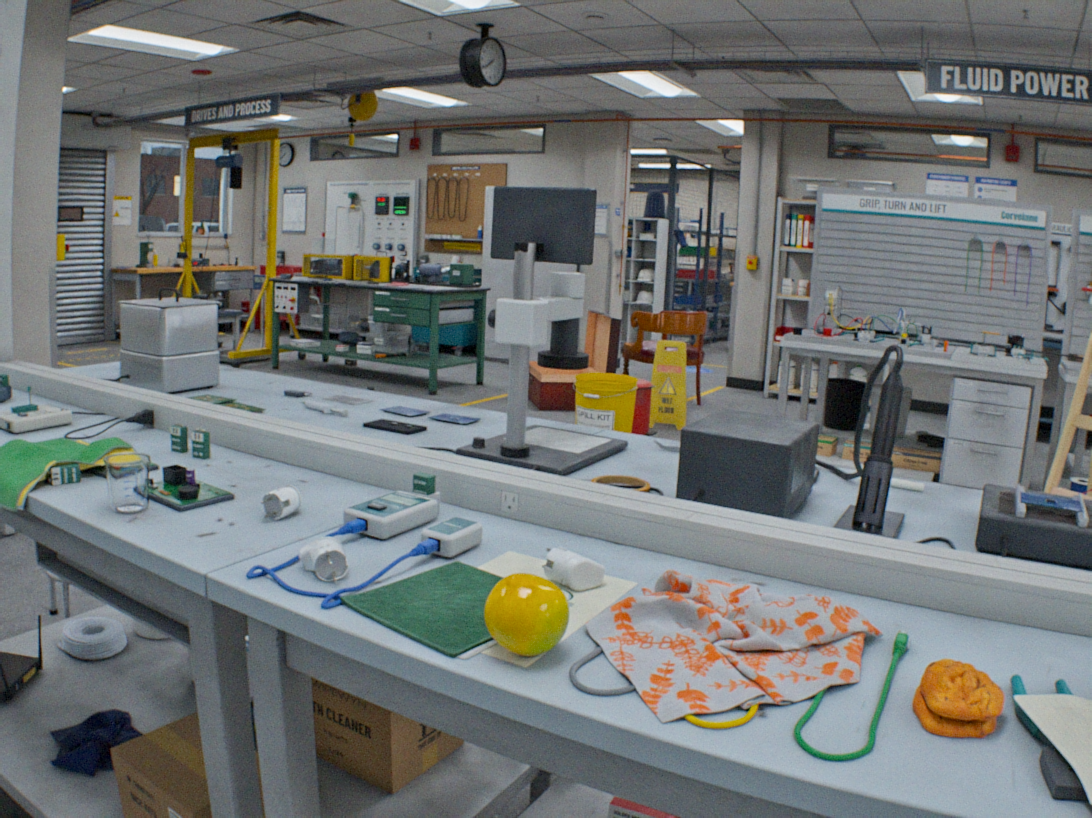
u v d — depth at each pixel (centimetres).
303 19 533.9
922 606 87.6
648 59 591.3
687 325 688.1
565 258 135.5
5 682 168.6
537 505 111.3
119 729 165.1
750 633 77.0
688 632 77.9
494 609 73.1
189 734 145.3
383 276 735.8
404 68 662.1
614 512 105.7
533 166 904.4
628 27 503.4
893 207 459.0
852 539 95.4
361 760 161.5
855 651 75.1
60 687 181.6
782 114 763.6
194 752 139.8
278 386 201.9
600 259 866.6
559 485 113.2
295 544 99.5
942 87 414.5
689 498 120.1
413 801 156.6
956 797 53.3
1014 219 424.8
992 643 78.2
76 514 102.9
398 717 157.2
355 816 150.2
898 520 114.5
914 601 88.0
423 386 737.9
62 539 112.8
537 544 104.5
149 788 130.3
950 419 408.3
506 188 139.4
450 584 89.4
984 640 78.9
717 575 96.5
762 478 114.3
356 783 160.9
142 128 947.6
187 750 140.1
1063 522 100.6
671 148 1133.6
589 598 88.8
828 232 479.2
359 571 92.7
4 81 178.4
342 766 164.9
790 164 767.0
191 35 529.8
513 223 139.5
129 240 964.1
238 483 122.2
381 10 482.0
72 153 868.5
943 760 58.2
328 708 164.2
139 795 133.3
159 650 207.0
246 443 138.9
